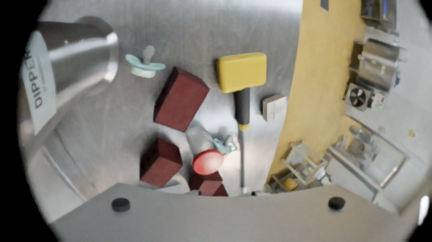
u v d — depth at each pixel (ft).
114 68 0.493
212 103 0.850
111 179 0.737
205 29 0.630
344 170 10.293
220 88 0.764
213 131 0.951
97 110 0.539
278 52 0.884
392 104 6.268
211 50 0.697
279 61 0.923
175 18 0.542
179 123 0.627
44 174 0.303
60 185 0.430
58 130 0.422
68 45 0.170
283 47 0.882
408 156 4.909
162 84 0.665
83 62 0.249
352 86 7.762
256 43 0.786
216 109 0.882
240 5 0.634
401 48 4.165
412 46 3.678
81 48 0.230
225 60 0.676
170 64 0.638
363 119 8.865
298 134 7.589
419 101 4.043
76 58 0.210
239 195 1.607
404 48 3.961
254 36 0.759
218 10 0.605
